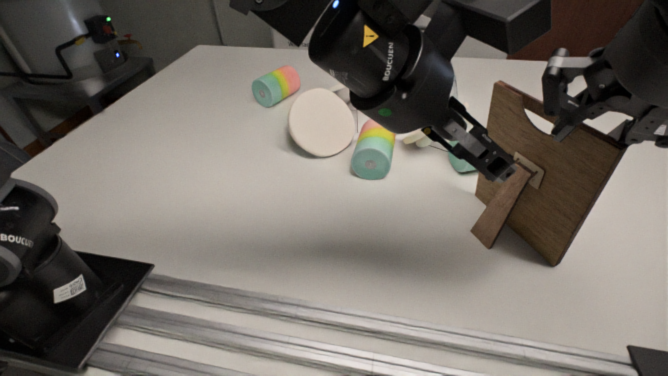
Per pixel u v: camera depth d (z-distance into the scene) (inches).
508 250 17.74
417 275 16.72
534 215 16.55
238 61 39.01
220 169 23.61
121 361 13.17
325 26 9.07
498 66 36.12
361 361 13.09
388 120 10.16
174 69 37.64
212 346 14.32
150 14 82.63
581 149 12.51
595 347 13.91
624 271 16.61
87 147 26.13
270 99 29.26
